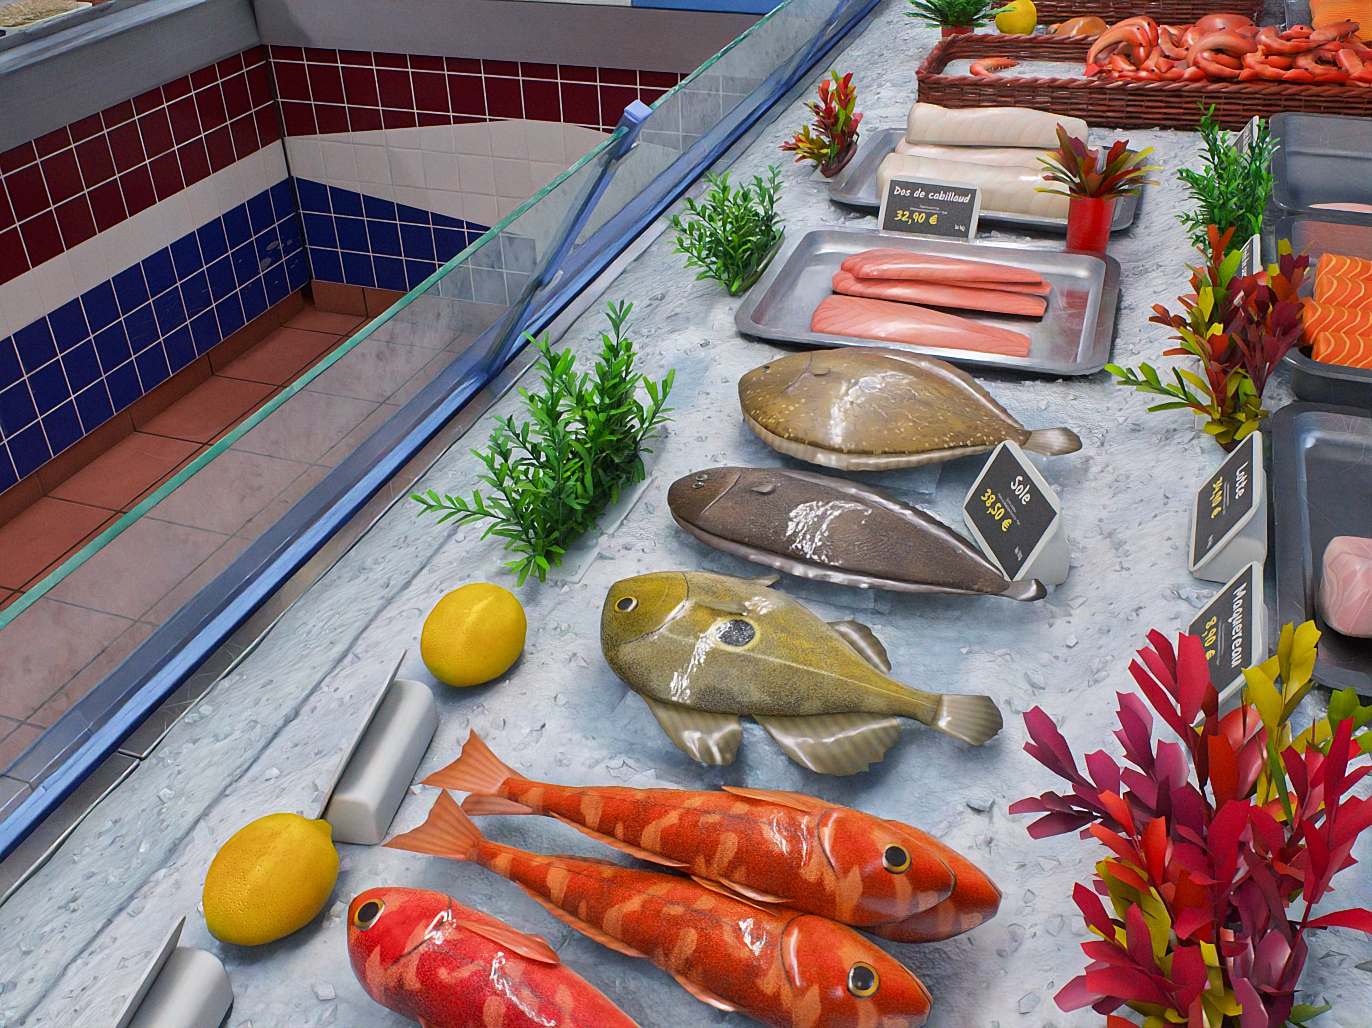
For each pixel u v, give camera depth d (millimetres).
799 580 857
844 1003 531
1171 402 939
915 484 957
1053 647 802
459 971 538
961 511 933
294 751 767
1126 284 1235
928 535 858
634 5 2871
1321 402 965
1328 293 1068
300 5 3143
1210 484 852
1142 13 2018
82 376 2866
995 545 875
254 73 3231
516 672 789
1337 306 1051
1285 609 740
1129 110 1586
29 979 654
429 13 3036
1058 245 1331
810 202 1446
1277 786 556
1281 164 1304
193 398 3230
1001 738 735
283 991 608
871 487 962
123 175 2878
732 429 1032
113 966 635
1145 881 531
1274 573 801
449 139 3214
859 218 1408
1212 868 488
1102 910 481
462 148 3215
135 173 2911
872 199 1402
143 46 2880
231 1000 599
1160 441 953
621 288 1419
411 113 3212
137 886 702
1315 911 587
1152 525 861
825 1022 531
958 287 1217
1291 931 547
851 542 847
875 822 562
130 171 2895
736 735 708
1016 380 1095
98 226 2834
